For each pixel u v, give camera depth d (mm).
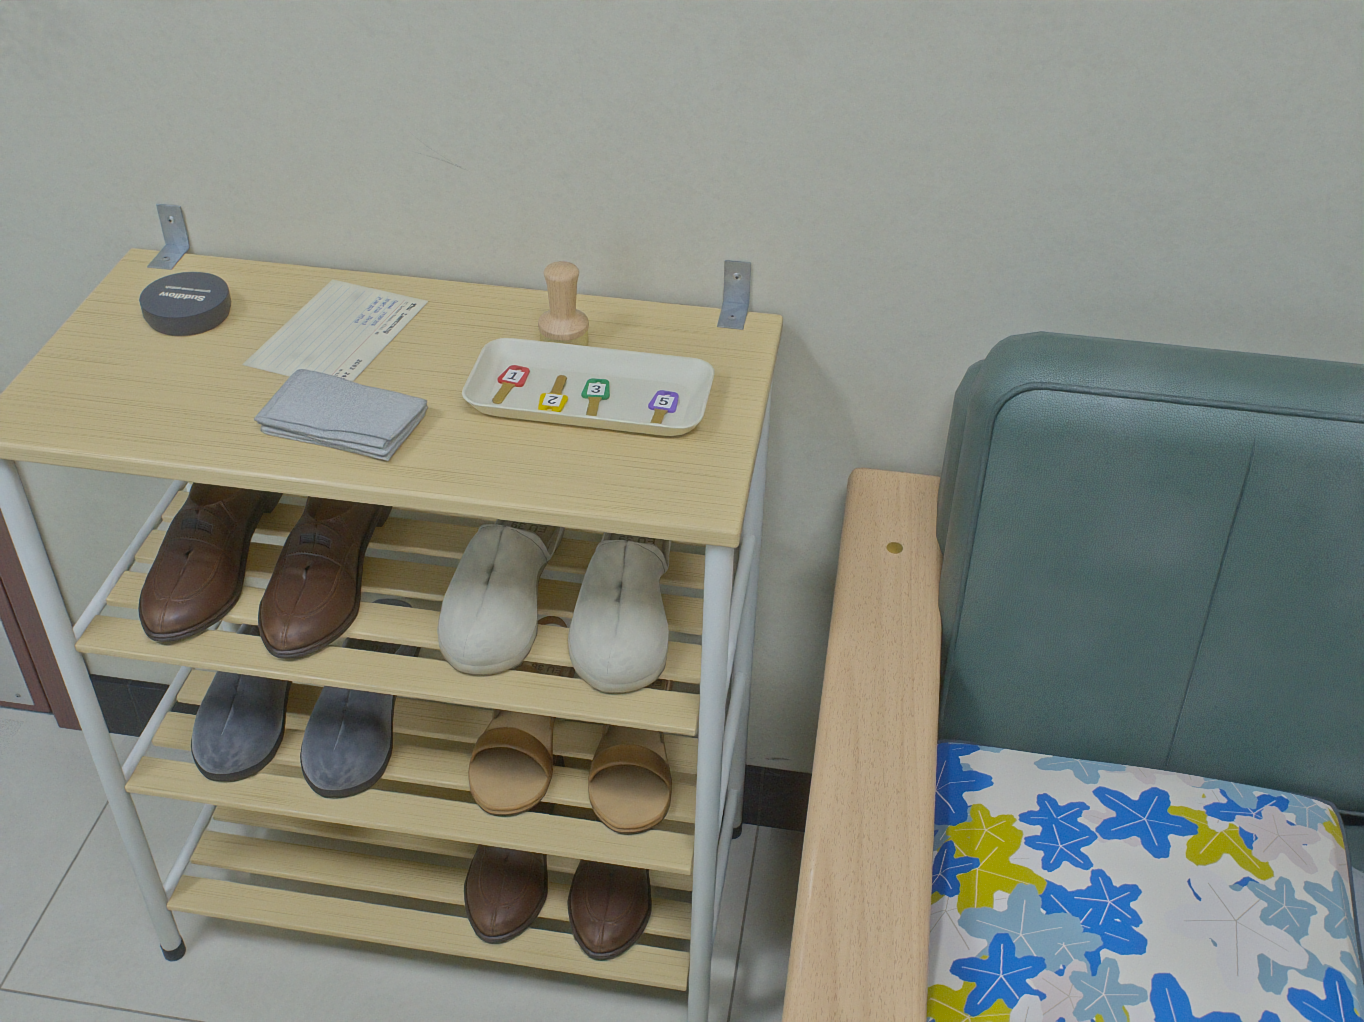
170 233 1397
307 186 1343
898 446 1421
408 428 1174
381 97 1273
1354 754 1218
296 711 1541
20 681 1882
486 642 1287
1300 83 1138
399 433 1166
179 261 1386
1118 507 1137
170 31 1266
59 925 1684
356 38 1242
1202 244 1236
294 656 1312
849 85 1198
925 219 1263
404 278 1370
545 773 1461
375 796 1458
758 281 1329
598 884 1574
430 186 1322
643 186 1287
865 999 974
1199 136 1177
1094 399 1106
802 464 1454
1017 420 1120
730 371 1263
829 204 1269
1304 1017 1034
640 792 1451
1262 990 1045
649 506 1123
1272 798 1200
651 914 1592
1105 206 1229
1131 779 1198
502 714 1524
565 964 1543
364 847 1774
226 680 1496
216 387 1232
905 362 1359
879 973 989
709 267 1328
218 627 1657
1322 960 1071
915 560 1308
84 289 1461
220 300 1294
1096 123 1184
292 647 1310
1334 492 1102
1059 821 1156
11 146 1368
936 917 1123
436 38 1230
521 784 1455
